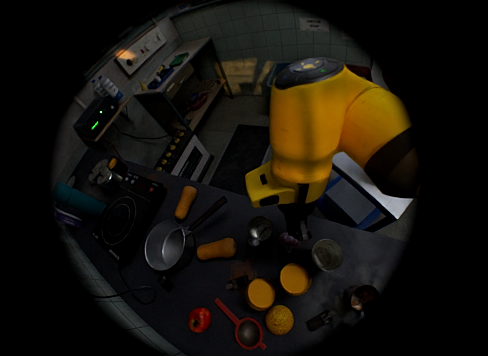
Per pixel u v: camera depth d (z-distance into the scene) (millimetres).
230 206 593
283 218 517
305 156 181
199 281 505
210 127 2127
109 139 1393
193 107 1842
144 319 492
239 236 534
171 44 1661
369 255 395
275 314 379
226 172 1714
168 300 504
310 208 272
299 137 167
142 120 1638
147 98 1450
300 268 363
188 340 428
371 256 392
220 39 1617
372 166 156
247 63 1771
